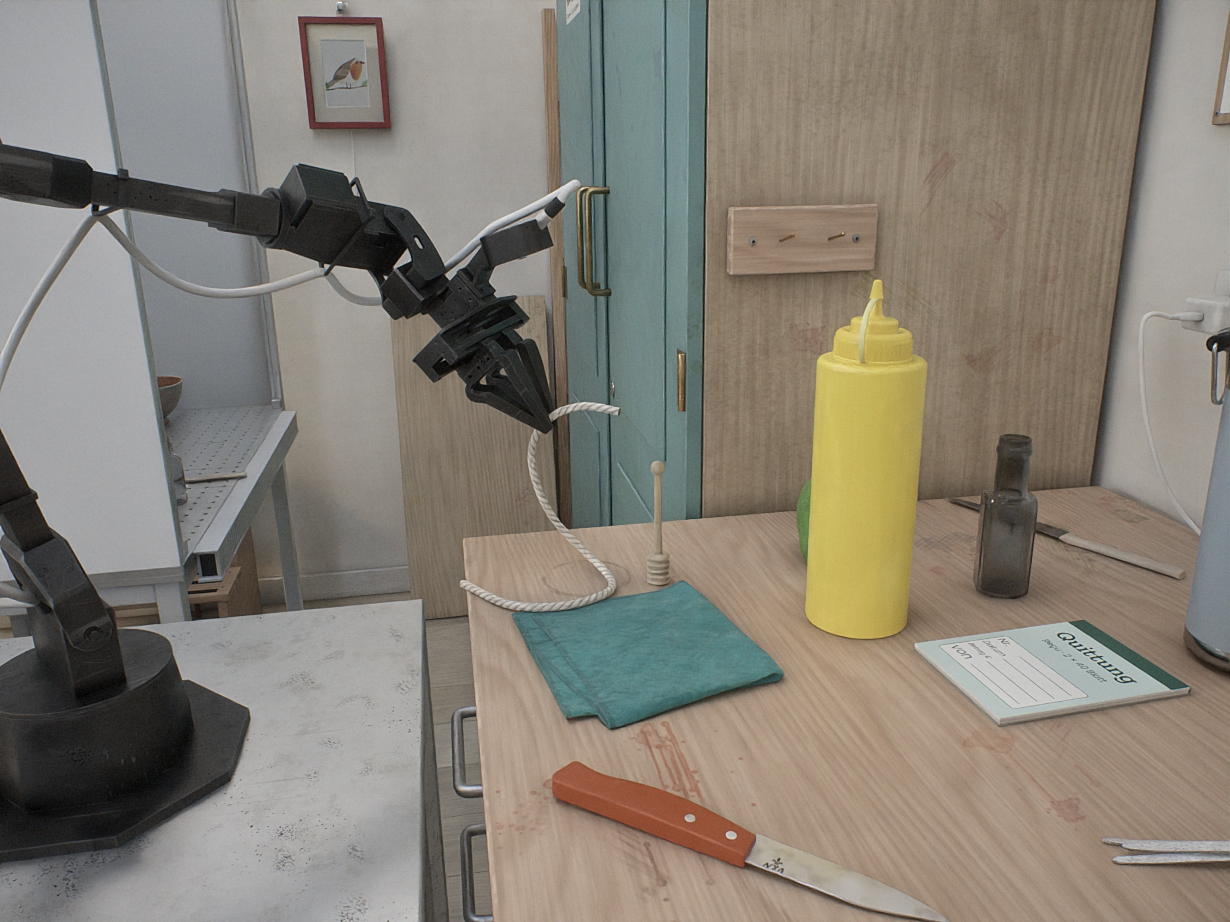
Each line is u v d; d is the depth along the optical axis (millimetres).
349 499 2730
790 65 884
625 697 637
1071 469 1068
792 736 604
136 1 1728
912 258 961
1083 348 1027
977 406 1023
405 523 2614
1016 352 1013
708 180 900
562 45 1617
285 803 666
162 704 683
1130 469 1035
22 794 642
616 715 618
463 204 2557
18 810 649
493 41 2456
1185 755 578
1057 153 958
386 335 2618
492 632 745
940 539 915
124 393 1099
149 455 1124
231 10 1742
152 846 625
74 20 985
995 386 1020
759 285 939
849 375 672
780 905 466
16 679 675
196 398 1945
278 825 643
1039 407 1037
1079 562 858
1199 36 903
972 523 954
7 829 630
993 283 985
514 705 643
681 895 474
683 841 505
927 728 610
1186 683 657
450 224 2566
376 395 2660
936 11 895
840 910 462
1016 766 570
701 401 965
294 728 755
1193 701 635
